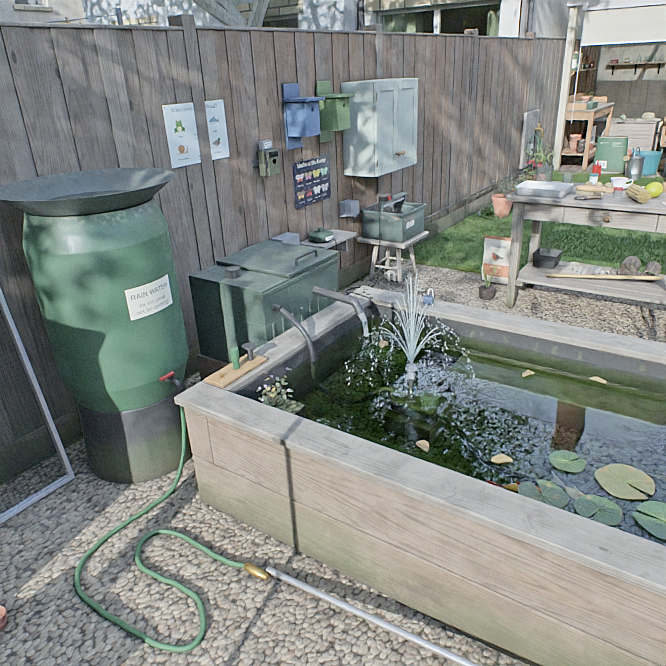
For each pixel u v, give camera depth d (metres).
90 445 2.469
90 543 2.165
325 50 3.760
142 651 1.750
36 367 2.556
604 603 1.414
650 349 2.310
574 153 8.626
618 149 8.148
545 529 1.457
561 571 1.452
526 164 7.576
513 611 1.596
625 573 1.327
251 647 1.746
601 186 3.681
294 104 3.474
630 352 2.312
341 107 3.744
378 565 1.855
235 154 3.288
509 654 1.668
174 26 2.769
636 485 1.719
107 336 2.162
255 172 3.454
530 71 7.093
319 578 1.971
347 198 4.336
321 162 3.959
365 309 2.911
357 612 1.781
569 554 1.394
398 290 4.428
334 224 4.264
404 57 4.583
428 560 1.714
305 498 1.941
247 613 1.856
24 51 2.237
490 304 4.097
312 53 3.660
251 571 1.982
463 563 1.636
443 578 1.705
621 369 2.355
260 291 2.484
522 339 2.554
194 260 3.197
